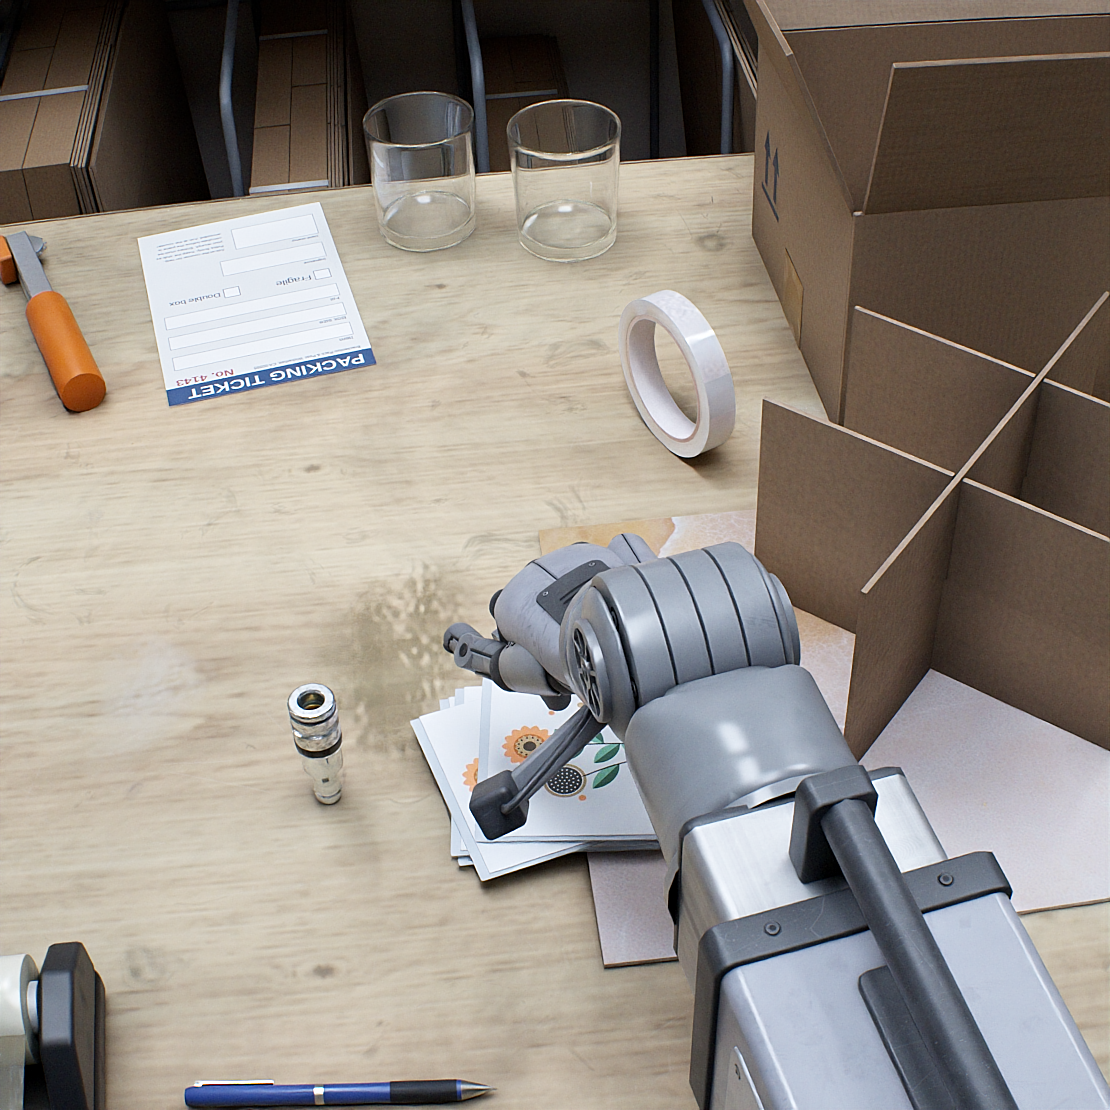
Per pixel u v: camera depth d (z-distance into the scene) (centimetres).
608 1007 82.9
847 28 119.0
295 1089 78.8
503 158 233.3
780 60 102.8
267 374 119.1
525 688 80.5
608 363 119.0
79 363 116.0
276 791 93.0
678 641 62.7
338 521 108.3
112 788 93.4
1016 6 119.9
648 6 262.7
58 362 116.7
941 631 95.4
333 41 232.8
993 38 120.9
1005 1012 49.5
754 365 118.4
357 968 84.8
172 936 86.3
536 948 85.5
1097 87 94.6
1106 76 94.0
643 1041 81.5
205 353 121.1
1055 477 97.3
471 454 112.5
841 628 100.1
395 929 86.5
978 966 50.6
